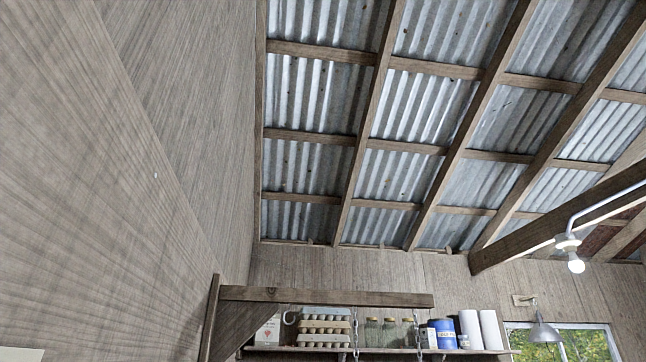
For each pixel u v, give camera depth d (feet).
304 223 7.604
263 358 6.114
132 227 1.161
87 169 0.862
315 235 7.961
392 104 5.700
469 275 7.599
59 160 0.750
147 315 1.366
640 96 5.690
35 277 0.702
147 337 1.385
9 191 0.615
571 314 7.478
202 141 2.190
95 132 0.884
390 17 4.506
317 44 4.993
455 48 5.108
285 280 6.913
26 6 0.614
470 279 7.551
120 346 1.137
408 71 5.251
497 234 7.575
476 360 6.659
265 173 6.613
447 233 8.115
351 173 6.236
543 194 7.352
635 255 9.072
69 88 0.762
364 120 5.541
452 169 6.236
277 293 2.814
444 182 6.445
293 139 6.002
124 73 1.010
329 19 4.809
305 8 4.662
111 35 0.990
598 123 6.157
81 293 0.880
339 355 6.213
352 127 6.039
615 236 8.272
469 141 6.276
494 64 5.061
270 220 7.517
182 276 1.841
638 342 7.366
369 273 7.266
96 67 0.861
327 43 5.021
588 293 7.819
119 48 1.044
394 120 5.971
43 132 0.691
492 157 6.459
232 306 2.736
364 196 7.113
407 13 4.765
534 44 5.108
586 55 5.251
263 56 4.710
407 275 7.374
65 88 0.748
